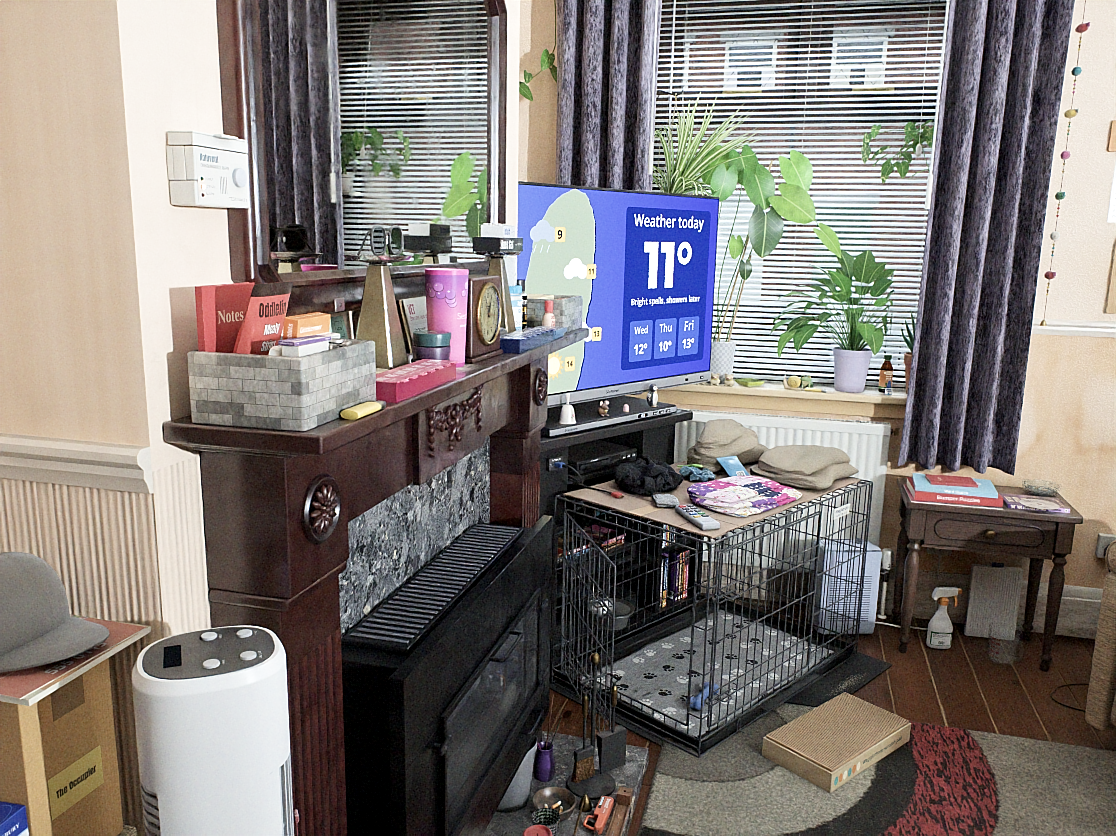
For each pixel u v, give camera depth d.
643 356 3.054
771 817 2.219
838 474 2.921
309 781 1.238
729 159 3.284
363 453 1.353
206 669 0.891
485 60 1.959
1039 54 2.932
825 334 3.478
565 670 2.769
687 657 3.027
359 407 1.098
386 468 1.435
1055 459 3.221
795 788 2.339
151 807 0.899
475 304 1.570
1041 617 3.317
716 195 3.357
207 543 1.140
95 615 1.101
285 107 1.227
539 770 2.262
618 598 3.155
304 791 1.236
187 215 1.066
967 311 3.052
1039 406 3.201
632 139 3.317
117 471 1.034
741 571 3.582
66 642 0.981
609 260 2.856
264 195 1.172
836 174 3.354
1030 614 3.242
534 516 2.278
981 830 2.186
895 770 2.428
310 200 1.306
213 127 1.100
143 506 1.050
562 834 2.073
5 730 0.953
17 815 0.954
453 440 1.677
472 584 1.707
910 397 3.165
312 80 1.288
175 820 0.892
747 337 3.553
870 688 2.887
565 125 3.273
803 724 2.529
